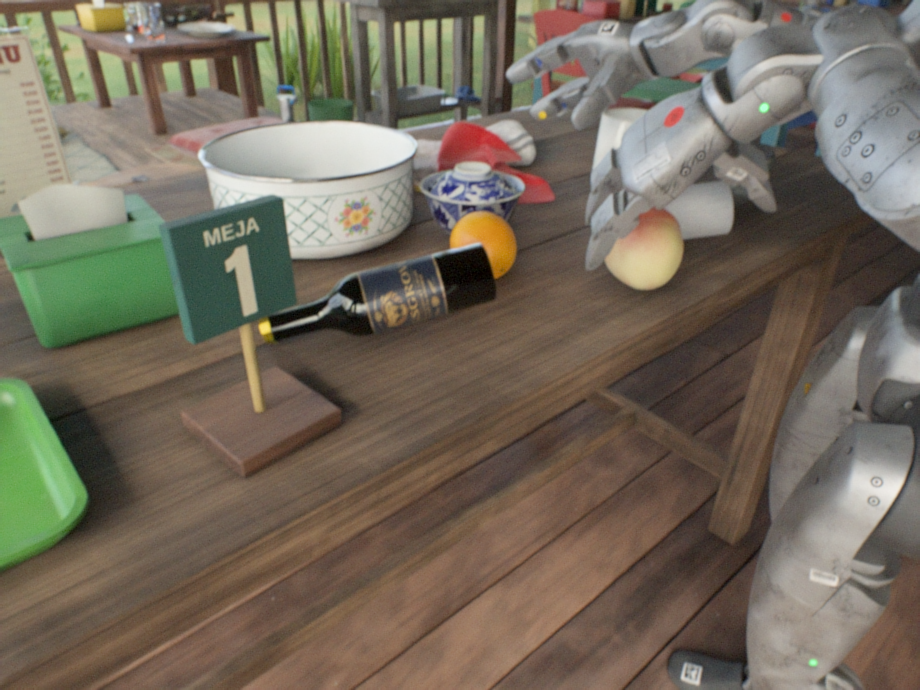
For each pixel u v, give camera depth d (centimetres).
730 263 72.1
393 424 47.4
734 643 115.1
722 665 106.9
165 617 35.9
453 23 394.1
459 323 60.0
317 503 40.7
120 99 283.9
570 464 134.3
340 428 46.9
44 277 51.9
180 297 38.4
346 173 87.4
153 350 55.3
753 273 70.6
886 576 55.6
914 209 35.1
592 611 120.1
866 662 112.4
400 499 54.8
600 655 112.7
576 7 296.8
